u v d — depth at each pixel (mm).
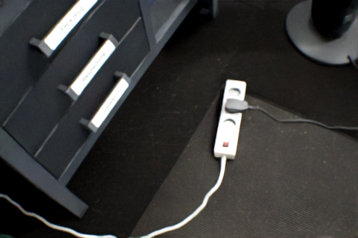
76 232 989
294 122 1081
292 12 1254
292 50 1200
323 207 957
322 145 1039
